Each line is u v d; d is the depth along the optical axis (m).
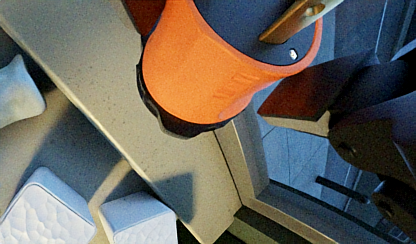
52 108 0.141
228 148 0.240
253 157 0.243
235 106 0.076
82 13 0.073
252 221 0.341
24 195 0.114
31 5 0.053
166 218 0.231
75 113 0.160
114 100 0.136
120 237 0.203
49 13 0.062
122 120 0.154
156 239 0.239
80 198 0.209
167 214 0.227
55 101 0.139
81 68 0.101
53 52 0.081
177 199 0.259
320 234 0.228
